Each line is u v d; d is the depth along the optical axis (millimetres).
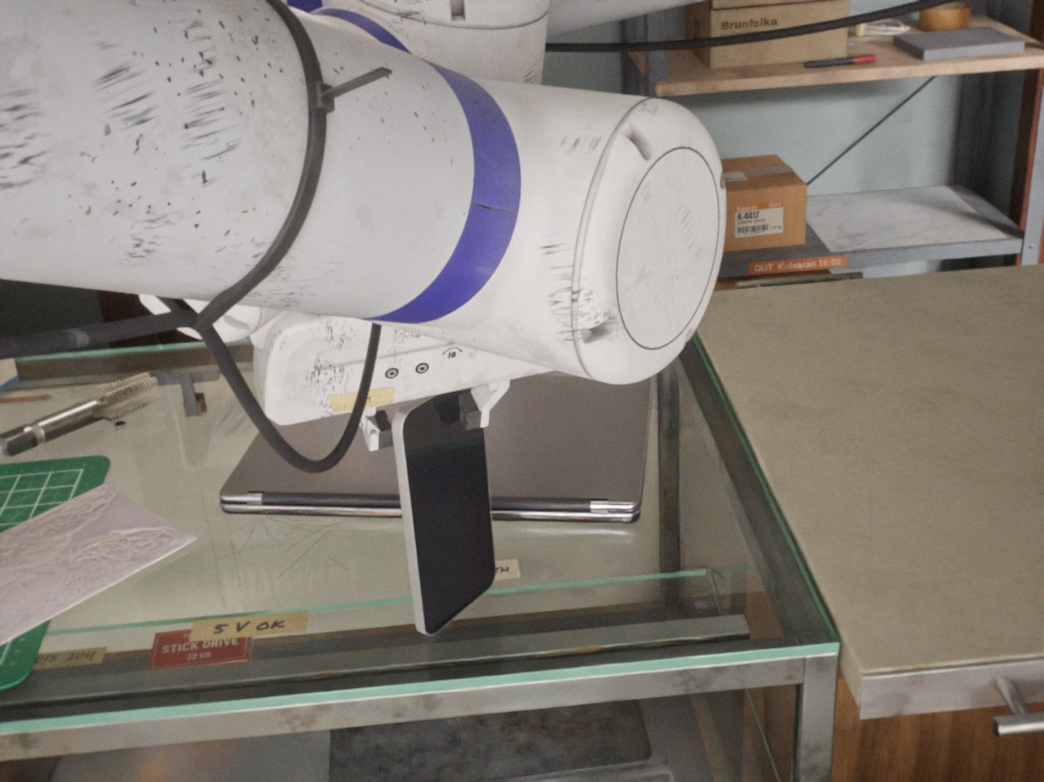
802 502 963
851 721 1220
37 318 2962
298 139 326
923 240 2653
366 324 701
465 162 385
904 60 2458
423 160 368
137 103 284
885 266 3067
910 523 929
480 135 395
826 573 881
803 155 2929
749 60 2478
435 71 396
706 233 465
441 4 557
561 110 433
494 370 762
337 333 697
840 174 2956
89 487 1038
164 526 973
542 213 414
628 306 431
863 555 897
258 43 319
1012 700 774
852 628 826
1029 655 794
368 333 705
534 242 415
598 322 421
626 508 941
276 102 319
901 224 2743
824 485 982
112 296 2938
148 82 286
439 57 562
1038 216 2606
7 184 268
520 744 990
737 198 2613
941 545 903
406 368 735
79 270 306
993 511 937
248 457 1035
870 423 1064
